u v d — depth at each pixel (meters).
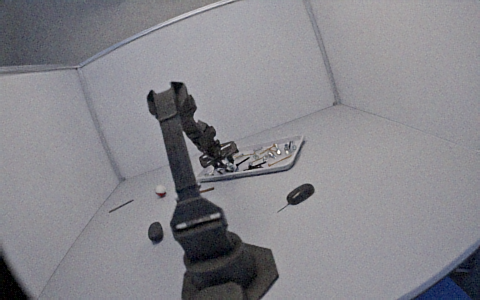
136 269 0.563
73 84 1.173
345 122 1.169
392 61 0.849
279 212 0.672
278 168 0.910
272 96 1.459
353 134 1.005
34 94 0.801
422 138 0.753
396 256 0.384
